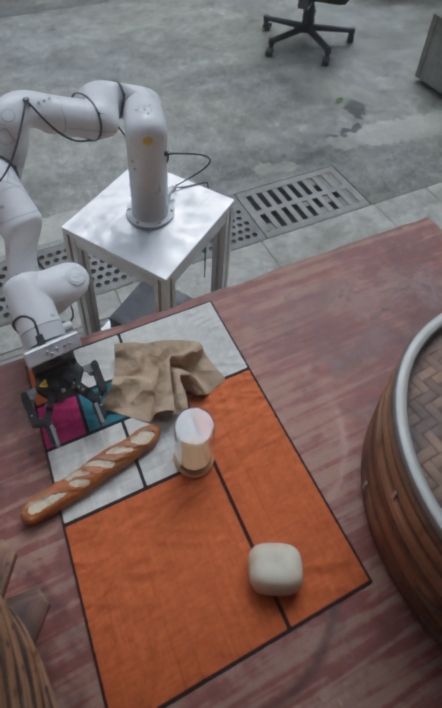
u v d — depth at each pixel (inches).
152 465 36.06
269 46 137.03
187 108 119.17
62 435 37.45
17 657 20.49
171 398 37.68
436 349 33.87
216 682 28.08
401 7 163.01
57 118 45.34
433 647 29.29
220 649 29.01
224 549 32.49
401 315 45.58
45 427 35.38
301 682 28.11
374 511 32.44
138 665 28.47
